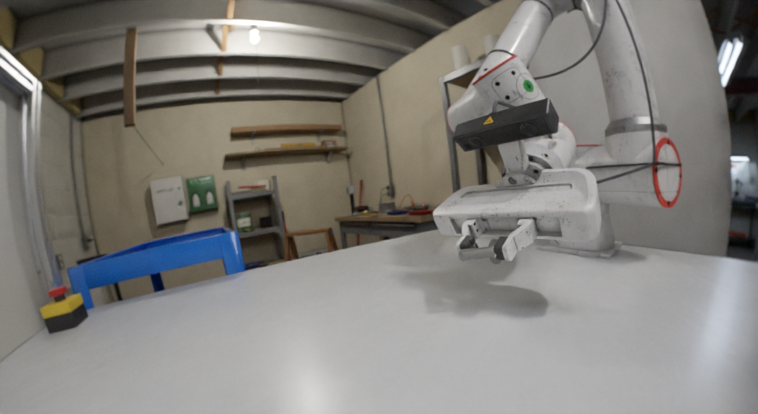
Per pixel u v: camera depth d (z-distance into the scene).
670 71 0.558
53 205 1.297
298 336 0.288
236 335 0.302
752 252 1.847
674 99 0.592
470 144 0.300
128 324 0.358
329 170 3.192
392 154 2.563
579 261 0.405
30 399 0.150
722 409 0.071
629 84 0.258
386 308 0.337
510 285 0.352
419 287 0.397
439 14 1.510
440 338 0.249
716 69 0.396
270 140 2.777
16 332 0.266
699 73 0.463
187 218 2.358
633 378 0.132
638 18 0.555
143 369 0.228
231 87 2.292
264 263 2.841
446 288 0.378
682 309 0.183
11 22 0.447
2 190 0.260
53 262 0.399
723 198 0.541
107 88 1.428
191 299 0.465
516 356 0.198
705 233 0.634
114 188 2.032
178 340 0.296
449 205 0.335
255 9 1.261
